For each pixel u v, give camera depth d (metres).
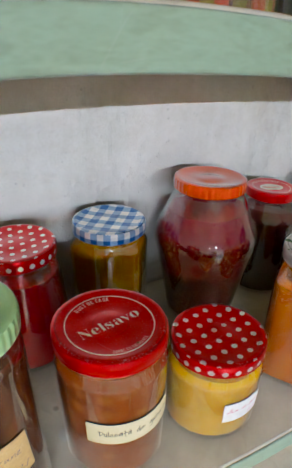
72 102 0.338
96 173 0.381
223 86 0.399
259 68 0.124
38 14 0.089
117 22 0.099
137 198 0.412
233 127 0.427
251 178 0.475
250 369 0.240
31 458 0.188
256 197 0.402
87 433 0.216
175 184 0.352
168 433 0.270
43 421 0.276
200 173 0.369
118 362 0.191
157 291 0.438
